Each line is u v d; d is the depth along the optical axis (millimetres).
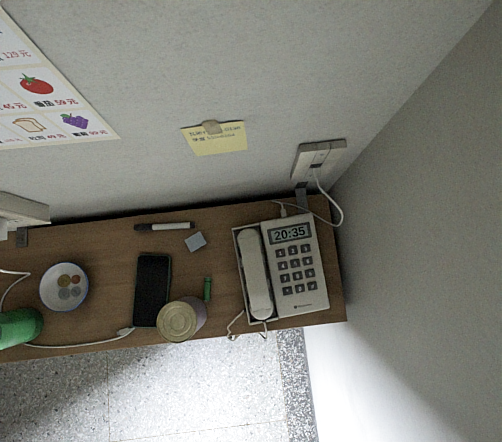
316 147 387
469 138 231
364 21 200
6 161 338
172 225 581
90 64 208
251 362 1454
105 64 210
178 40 197
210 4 173
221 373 1446
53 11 165
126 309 568
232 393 1431
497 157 208
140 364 1456
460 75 233
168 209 660
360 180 466
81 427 1411
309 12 187
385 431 486
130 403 1427
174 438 1400
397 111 331
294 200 601
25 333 521
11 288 576
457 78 236
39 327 554
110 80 227
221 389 1434
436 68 259
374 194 420
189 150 369
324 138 382
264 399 1425
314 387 1244
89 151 338
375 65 247
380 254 424
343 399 752
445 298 285
